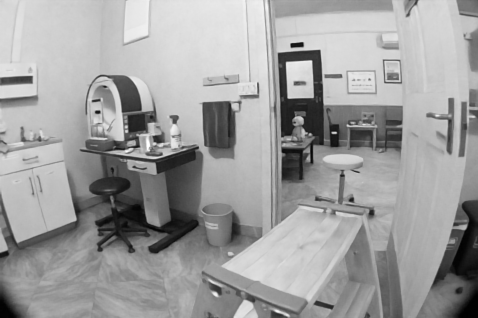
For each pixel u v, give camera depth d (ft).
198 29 6.354
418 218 2.835
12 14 4.926
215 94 6.370
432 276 1.898
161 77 7.121
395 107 15.757
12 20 4.985
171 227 6.647
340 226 1.912
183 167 7.160
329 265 1.419
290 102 19.436
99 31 8.317
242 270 1.462
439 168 2.267
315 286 1.229
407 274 2.713
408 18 3.192
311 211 2.273
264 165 5.962
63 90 7.220
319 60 17.878
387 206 7.174
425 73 2.786
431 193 2.438
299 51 18.465
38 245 5.003
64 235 5.850
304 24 17.989
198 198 7.070
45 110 6.624
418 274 2.220
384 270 4.142
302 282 1.285
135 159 5.388
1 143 4.768
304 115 18.815
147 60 7.313
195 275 4.752
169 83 7.007
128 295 3.896
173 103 7.025
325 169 12.225
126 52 7.737
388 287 3.588
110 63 8.204
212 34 6.186
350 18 16.296
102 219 6.865
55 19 6.493
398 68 15.234
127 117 6.149
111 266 4.796
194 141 6.856
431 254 1.985
